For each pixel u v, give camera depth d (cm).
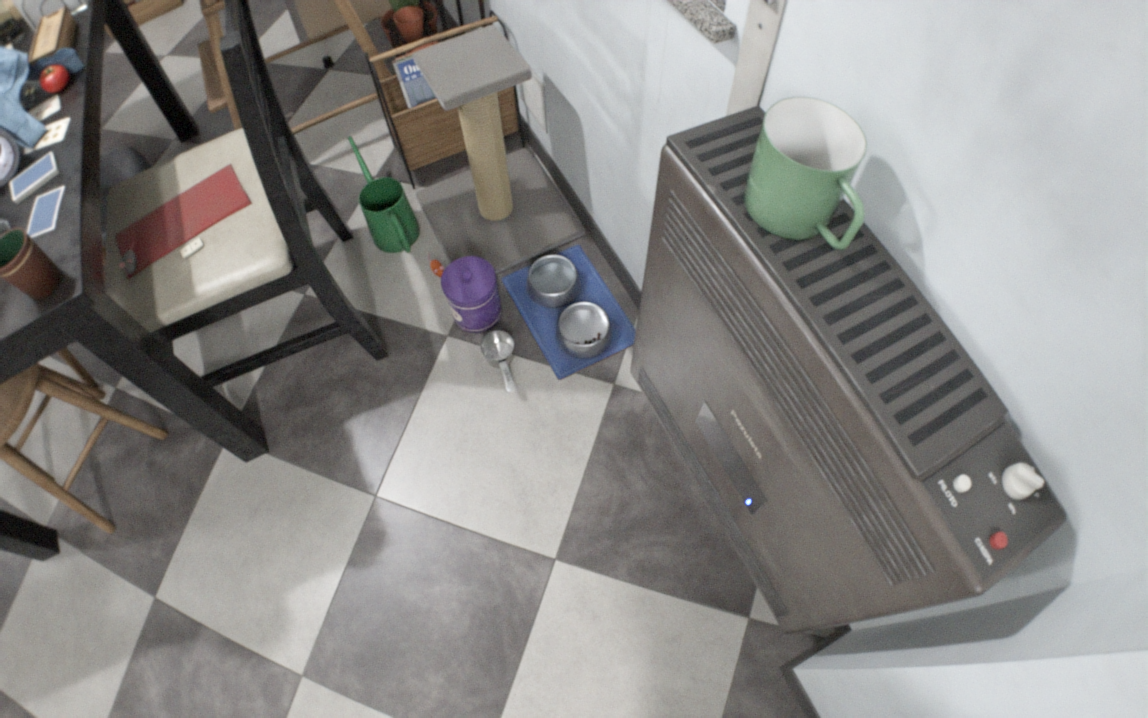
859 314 61.4
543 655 125.8
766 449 82.8
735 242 67.6
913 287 62.8
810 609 90.6
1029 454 56.0
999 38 42.5
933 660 67.3
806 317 61.7
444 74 124.3
